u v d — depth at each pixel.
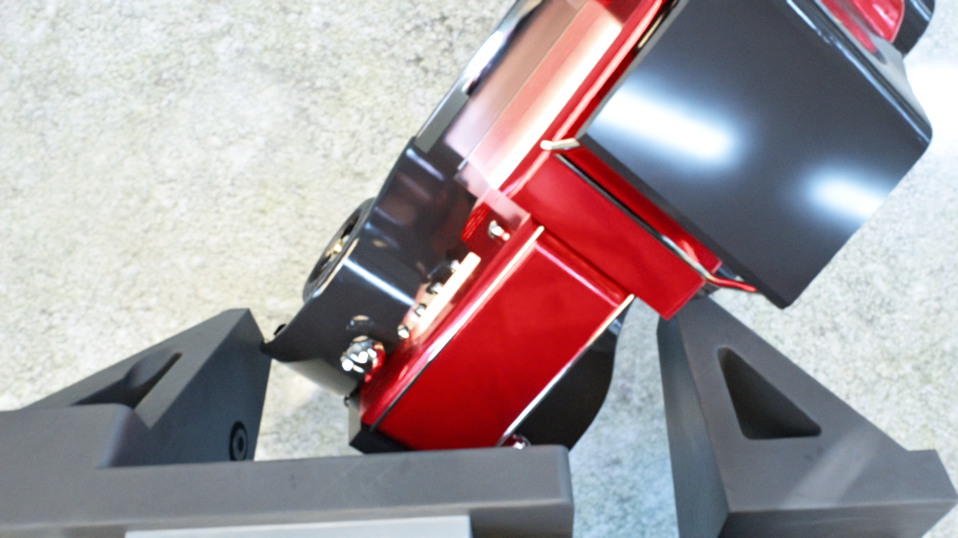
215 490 0.082
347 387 0.129
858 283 0.216
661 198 0.089
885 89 0.090
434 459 0.082
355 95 0.222
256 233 0.212
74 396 0.107
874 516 0.102
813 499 0.101
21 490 0.084
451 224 0.131
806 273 0.096
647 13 0.099
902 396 0.210
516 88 0.132
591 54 0.106
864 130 0.091
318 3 0.227
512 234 0.110
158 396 0.105
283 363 0.131
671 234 0.109
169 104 0.219
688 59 0.084
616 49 0.100
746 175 0.090
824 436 0.107
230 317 0.131
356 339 0.117
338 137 0.219
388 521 0.080
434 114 0.131
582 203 0.105
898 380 0.211
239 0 0.226
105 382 0.110
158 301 0.208
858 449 0.105
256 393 0.136
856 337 0.213
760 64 0.086
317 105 0.221
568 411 0.134
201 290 0.209
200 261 0.210
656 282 0.111
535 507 0.078
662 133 0.087
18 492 0.084
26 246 0.209
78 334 0.205
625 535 0.200
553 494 0.078
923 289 0.216
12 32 0.222
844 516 0.102
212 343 0.121
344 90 0.222
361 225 0.120
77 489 0.083
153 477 0.084
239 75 0.222
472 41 0.227
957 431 0.208
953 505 0.100
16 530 0.081
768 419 0.119
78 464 0.086
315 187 0.216
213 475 0.083
